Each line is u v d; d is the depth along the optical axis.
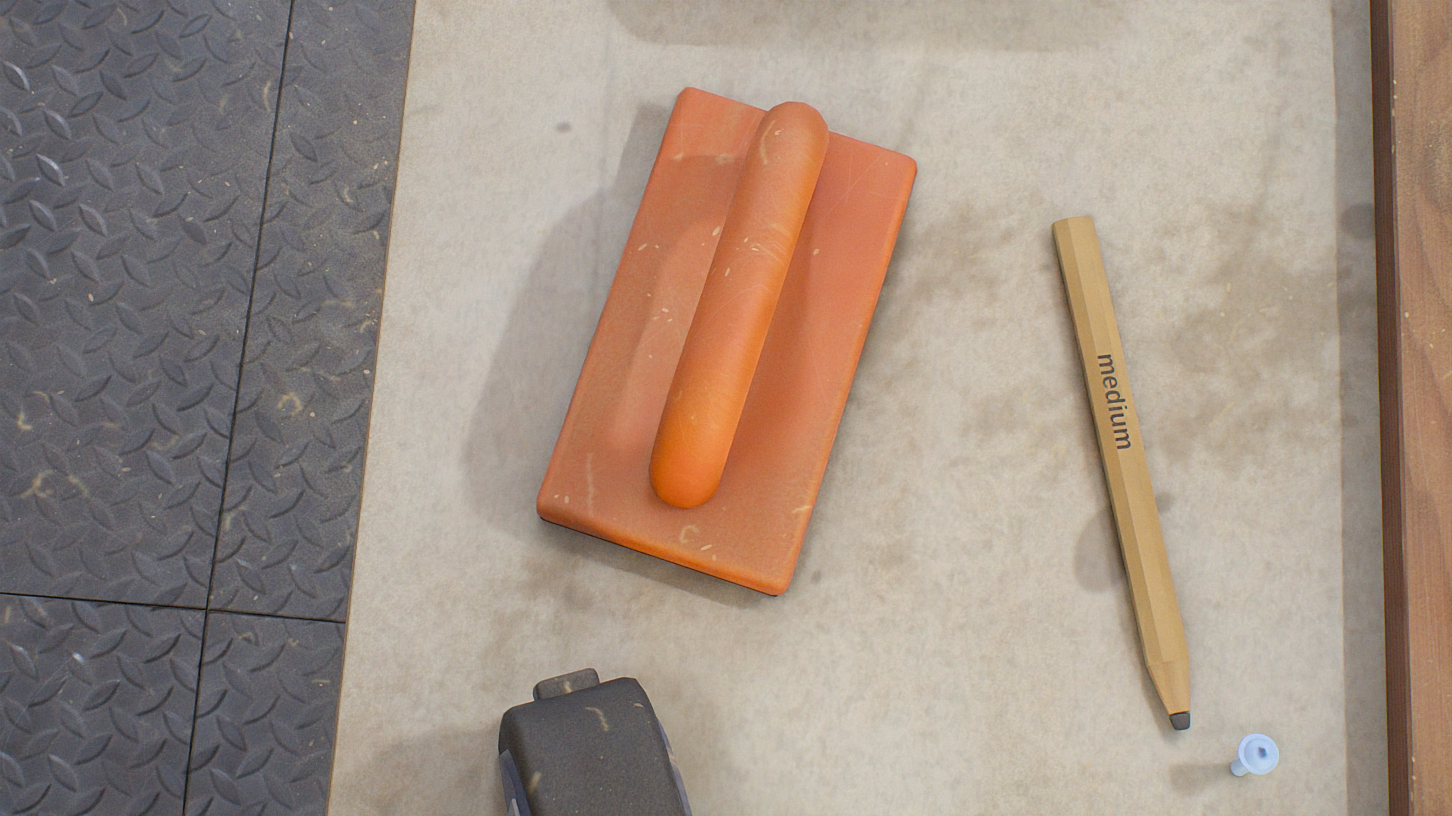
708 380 0.719
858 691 0.767
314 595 1.656
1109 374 0.798
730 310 0.724
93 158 1.754
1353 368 0.811
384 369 0.795
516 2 0.841
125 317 1.715
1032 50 0.845
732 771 0.757
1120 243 0.822
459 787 0.751
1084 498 0.792
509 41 0.836
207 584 1.655
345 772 0.751
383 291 0.806
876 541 0.784
